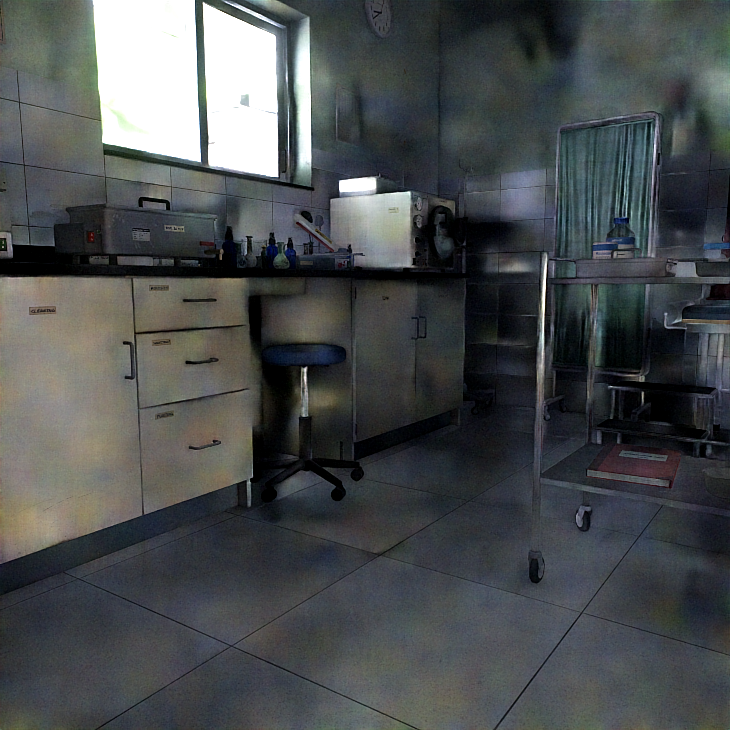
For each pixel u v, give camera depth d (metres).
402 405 3.181
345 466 2.679
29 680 1.363
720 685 1.342
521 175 4.156
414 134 4.208
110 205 1.829
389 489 2.592
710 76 3.519
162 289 1.988
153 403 1.991
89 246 1.812
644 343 3.579
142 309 1.936
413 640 1.503
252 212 3.088
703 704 1.282
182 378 2.074
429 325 3.342
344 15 3.546
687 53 3.569
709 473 1.642
